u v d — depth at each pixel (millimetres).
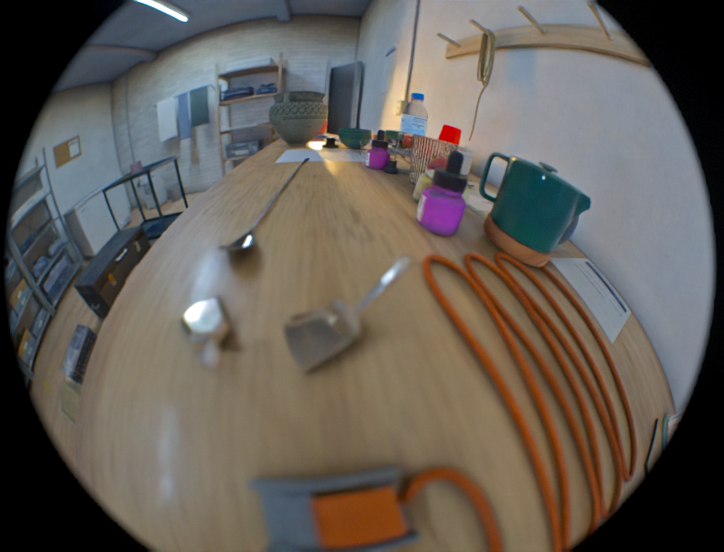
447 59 497
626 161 102
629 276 139
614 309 127
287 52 1615
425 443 63
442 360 96
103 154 1087
